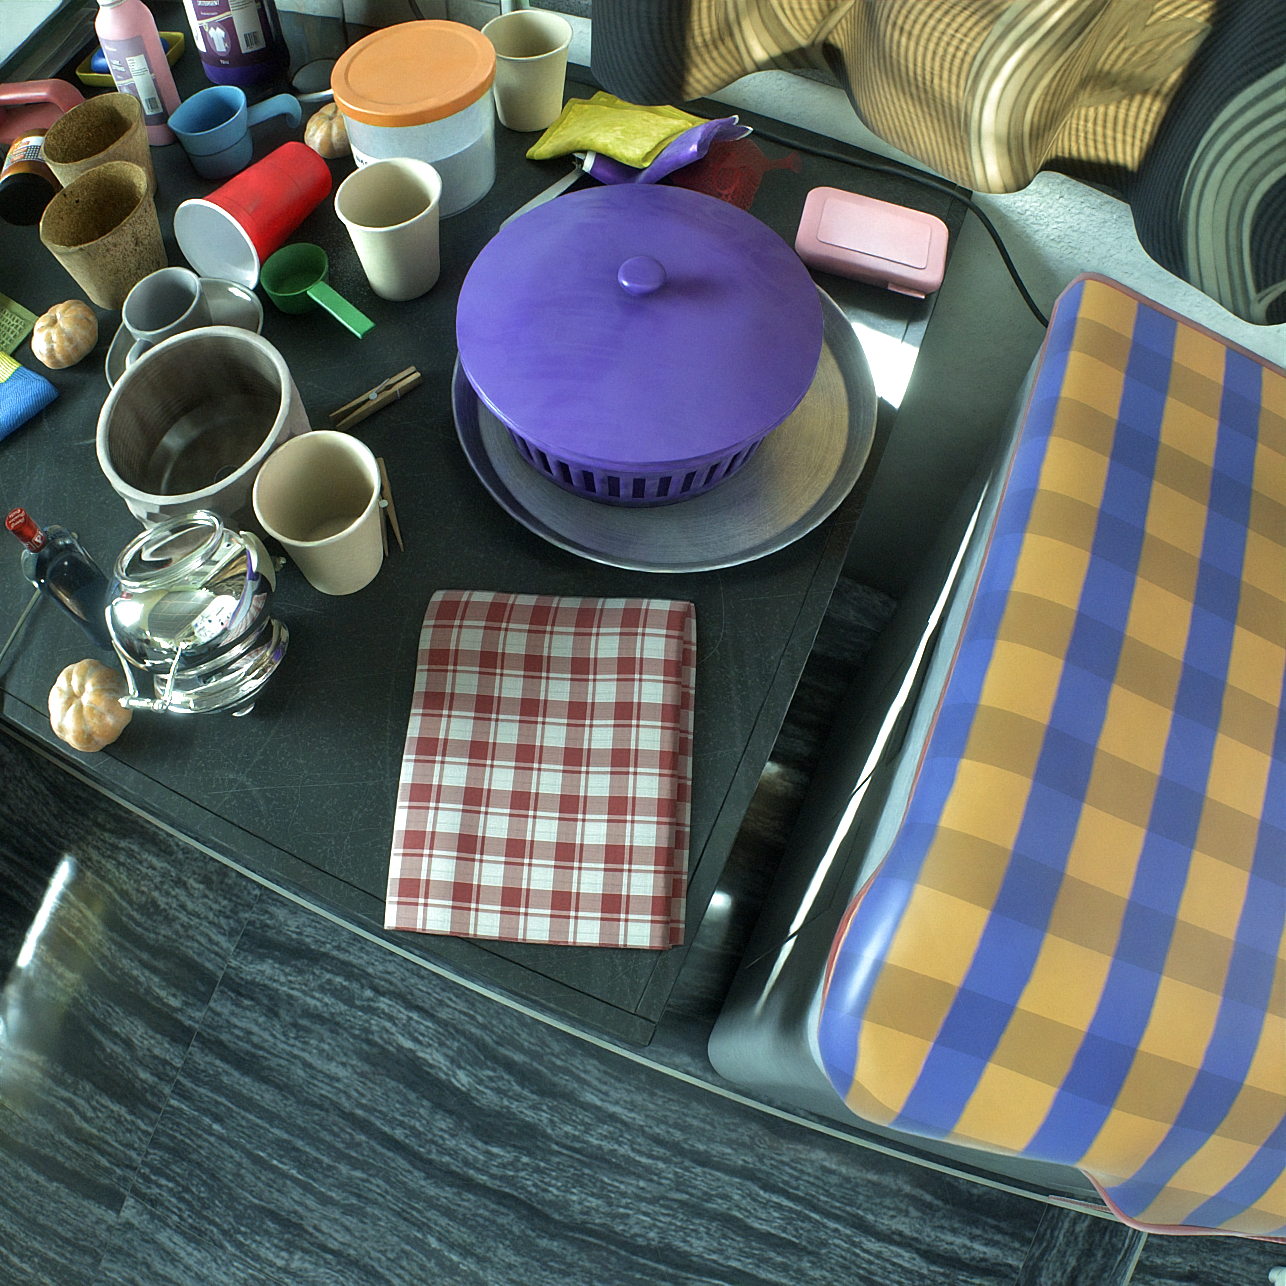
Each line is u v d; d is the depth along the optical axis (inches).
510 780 25.38
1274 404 25.82
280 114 32.04
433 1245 48.89
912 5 24.11
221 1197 48.93
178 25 37.00
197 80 35.34
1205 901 20.71
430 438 29.08
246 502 24.86
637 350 25.05
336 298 29.38
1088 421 25.14
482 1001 54.08
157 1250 47.31
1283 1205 19.73
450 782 25.23
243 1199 49.01
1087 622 23.02
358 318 29.11
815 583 27.90
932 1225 50.14
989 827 21.13
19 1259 45.90
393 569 27.55
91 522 27.77
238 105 32.12
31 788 56.79
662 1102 52.48
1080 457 24.74
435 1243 48.94
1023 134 25.94
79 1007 52.21
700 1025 52.25
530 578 27.61
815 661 59.88
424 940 24.07
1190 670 22.80
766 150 34.10
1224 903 20.70
